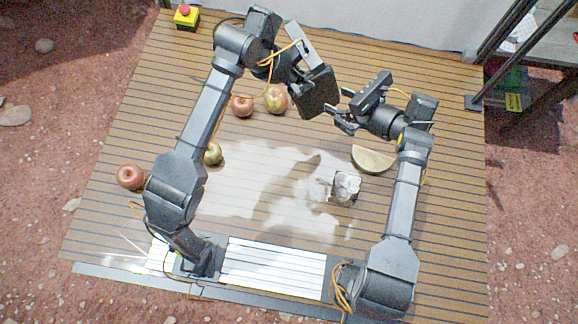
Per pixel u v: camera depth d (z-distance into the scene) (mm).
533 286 1817
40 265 1708
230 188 1114
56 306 1651
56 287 1676
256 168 1144
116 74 2116
